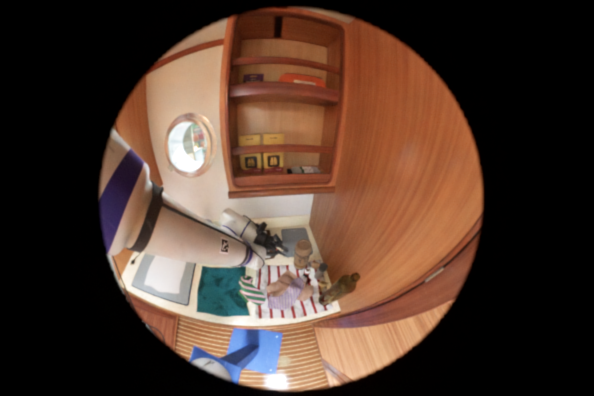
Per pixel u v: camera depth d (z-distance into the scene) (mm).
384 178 249
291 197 764
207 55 223
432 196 124
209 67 270
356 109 292
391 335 118
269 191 463
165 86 233
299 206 814
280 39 245
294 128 535
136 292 209
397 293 164
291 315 397
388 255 228
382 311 182
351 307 334
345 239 439
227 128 313
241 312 379
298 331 789
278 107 465
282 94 310
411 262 157
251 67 322
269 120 494
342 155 428
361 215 349
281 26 163
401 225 200
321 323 575
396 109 161
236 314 365
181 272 456
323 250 651
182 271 463
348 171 404
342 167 439
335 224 520
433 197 122
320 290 493
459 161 64
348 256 412
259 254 419
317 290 507
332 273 531
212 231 210
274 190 466
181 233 128
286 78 320
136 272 298
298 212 841
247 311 389
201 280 464
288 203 785
